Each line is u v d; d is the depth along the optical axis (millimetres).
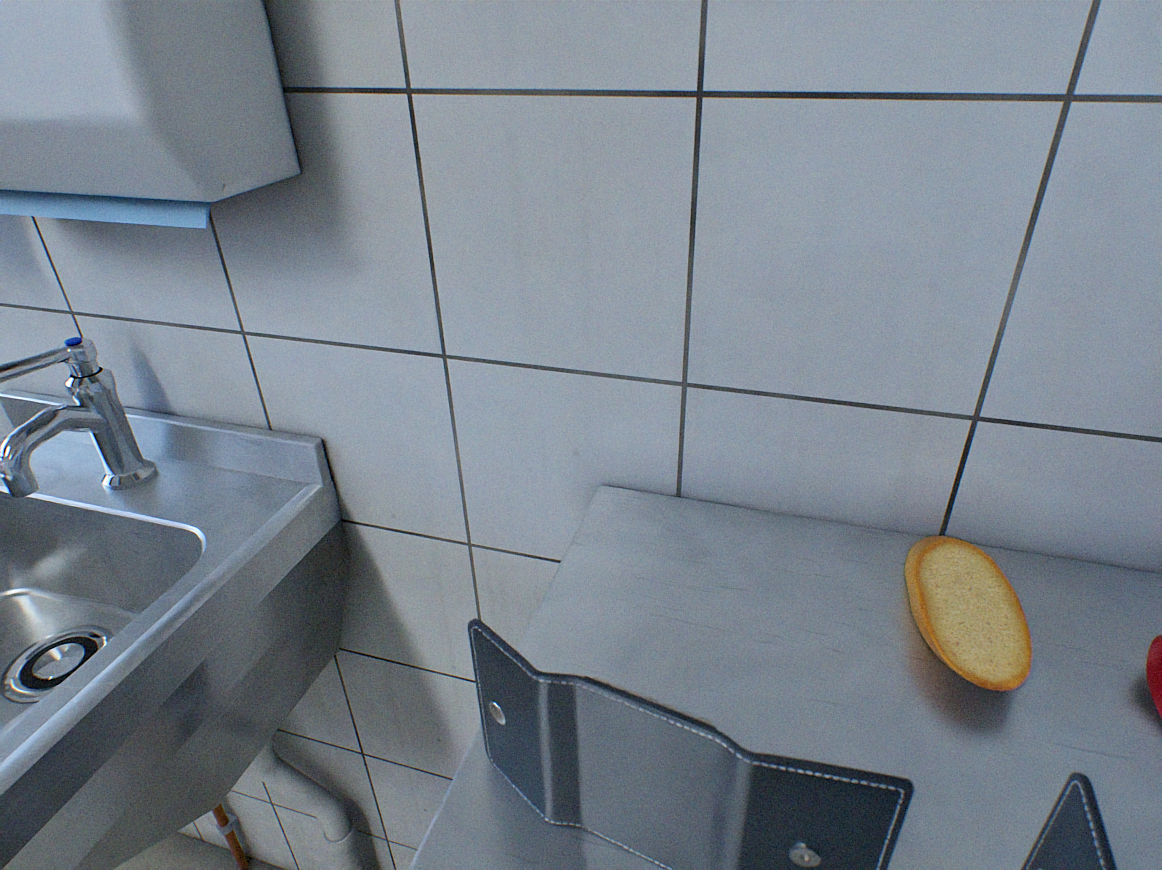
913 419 498
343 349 616
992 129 402
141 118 410
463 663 783
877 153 424
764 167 446
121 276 650
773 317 492
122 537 670
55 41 399
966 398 480
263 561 616
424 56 474
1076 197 406
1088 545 506
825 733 391
